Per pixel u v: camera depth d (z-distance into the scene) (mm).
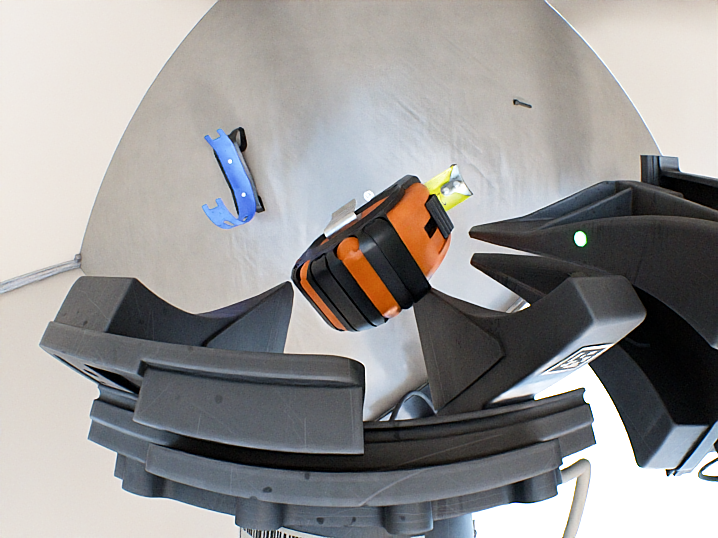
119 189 481
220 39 395
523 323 55
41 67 163
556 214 108
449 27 368
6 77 111
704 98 178
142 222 494
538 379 55
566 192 420
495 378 66
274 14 379
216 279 508
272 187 459
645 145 371
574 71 360
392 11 368
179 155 455
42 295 388
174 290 523
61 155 319
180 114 436
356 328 126
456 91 399
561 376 57
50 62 173
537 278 100
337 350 521
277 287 128
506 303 476
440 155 428
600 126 380
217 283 509
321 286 119
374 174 443
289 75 411
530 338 52
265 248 485
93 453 291
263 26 387
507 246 103
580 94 370
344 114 423
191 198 474
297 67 406
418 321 142
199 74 414
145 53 343
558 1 300
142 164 464
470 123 410
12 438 155
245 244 486
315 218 467
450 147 423
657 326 55
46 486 160
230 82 417
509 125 404
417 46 384
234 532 381
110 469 297
